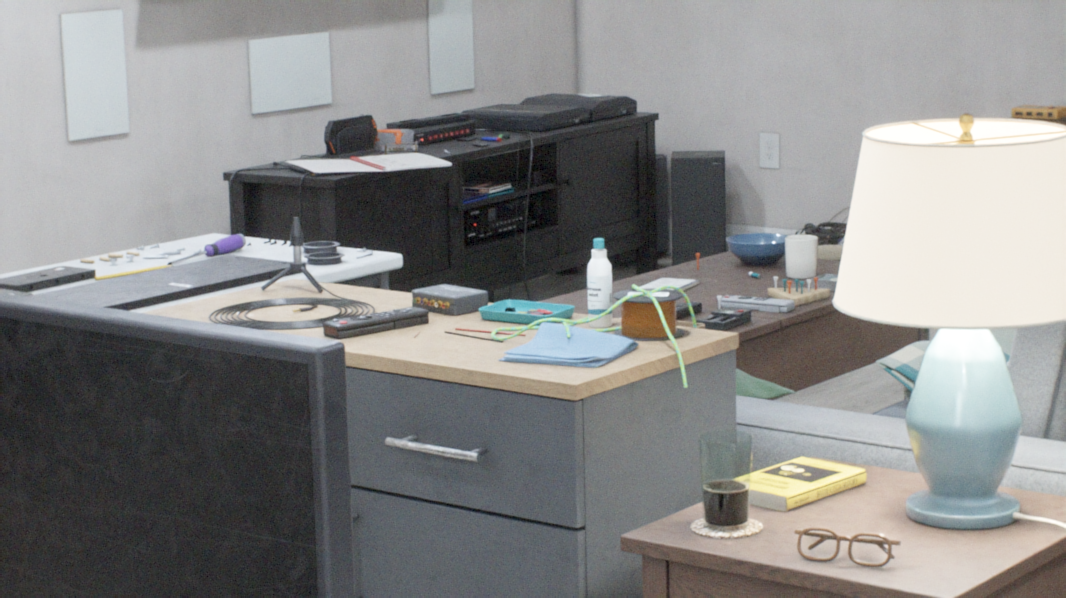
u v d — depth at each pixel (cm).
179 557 172.0
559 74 858.6
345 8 762.8
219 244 425.9
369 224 664.0
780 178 819.4
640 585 325.9
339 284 387.7
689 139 840.9
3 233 658.4
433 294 360.5
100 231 687.3
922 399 297.1
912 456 330.4
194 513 170.2
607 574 319.2
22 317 179.0
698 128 837.7
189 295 384.4
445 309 359.0
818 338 523.6
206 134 718.0
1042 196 283.0
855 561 282.1
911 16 776.8
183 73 707.9
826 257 764.6
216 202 724.3
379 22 776.8
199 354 167.0
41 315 177.5
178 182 710.6
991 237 281.2
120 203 692.5
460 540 326.1
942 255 282.3
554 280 809.2
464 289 363.5
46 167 668.6
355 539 339.1
